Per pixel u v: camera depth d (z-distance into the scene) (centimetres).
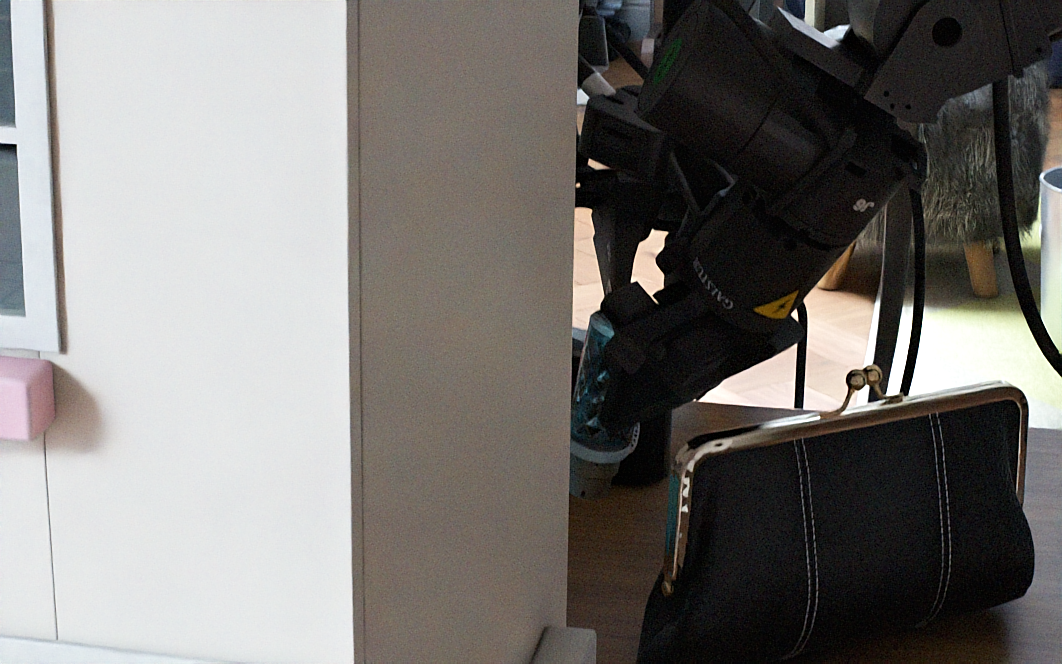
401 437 58.5
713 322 106.6
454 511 65.4
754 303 104.7
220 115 51.8
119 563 55.9
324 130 51.5
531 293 74.5
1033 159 405.1
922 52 97.4
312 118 51.4
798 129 98.8
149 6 51.3
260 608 55.5
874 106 103.0
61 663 56.7
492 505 70.8
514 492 74.2
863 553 109.8
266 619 55.5
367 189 53.4
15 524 56.1
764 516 107.2
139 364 54.1
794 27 98.4
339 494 54.1
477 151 64.9
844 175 99.7
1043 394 361.5
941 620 116.2
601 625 115.4
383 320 55.8
